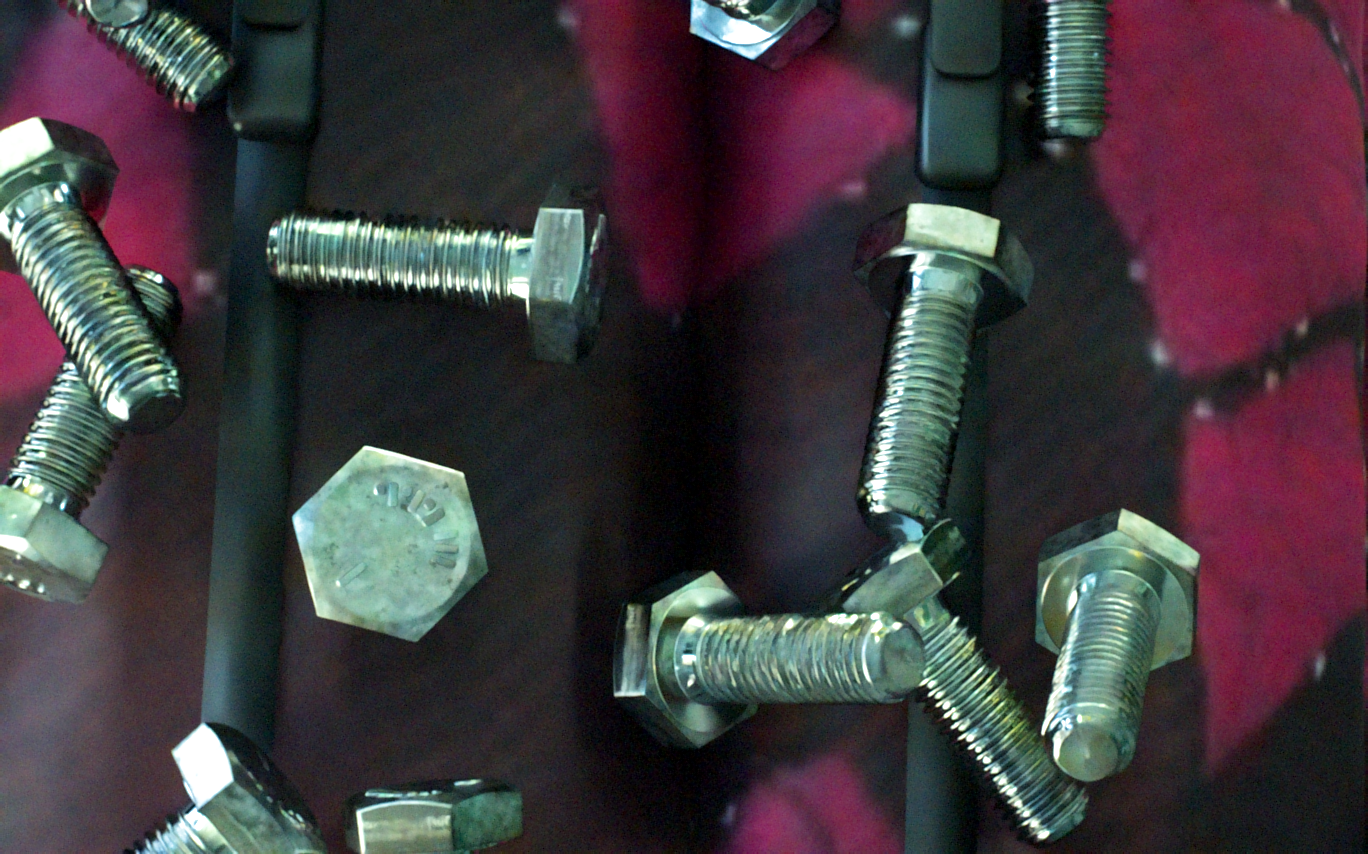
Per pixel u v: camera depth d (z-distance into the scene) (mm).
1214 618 497
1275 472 508
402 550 430
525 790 475
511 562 480
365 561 429
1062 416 490
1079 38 487
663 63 507
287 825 445
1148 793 486
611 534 487
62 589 458
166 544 472
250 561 471
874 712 481
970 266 473
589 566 484
